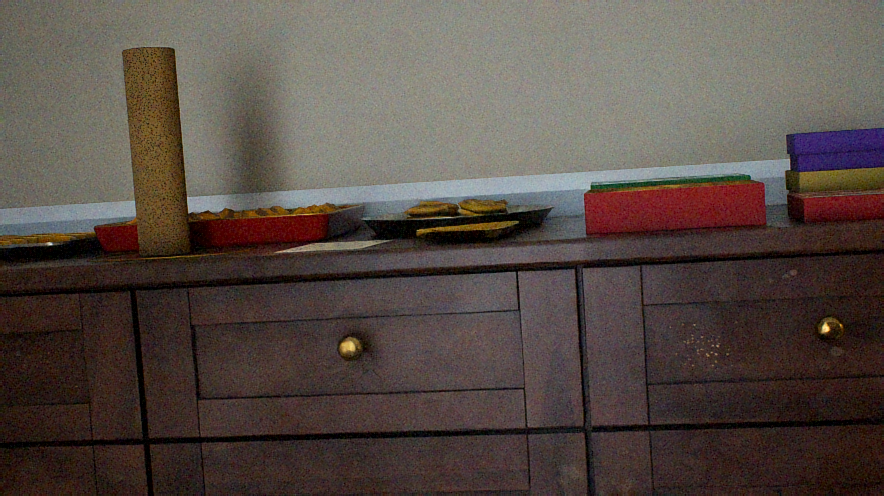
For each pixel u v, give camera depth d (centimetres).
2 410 139.3
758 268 123.7
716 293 124.6
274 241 150.7
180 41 180.3
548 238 127.5
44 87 184.6
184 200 142.6
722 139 168.4
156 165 140.0
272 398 133.7
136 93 139.5
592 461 128.4
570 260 125.3
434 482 131.4
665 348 126.7
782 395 124.4
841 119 165.5
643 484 127.6
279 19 177.5
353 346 129.3
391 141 176.3
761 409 124.9
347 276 129.9
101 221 182.7
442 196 173.4
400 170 176.4
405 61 174.9
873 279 121.9
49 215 184.1
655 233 124.4
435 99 174.7
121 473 137.5
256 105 179.2
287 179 179.4
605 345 127.0
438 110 174.7
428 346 131.0
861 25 164.0
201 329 135.2
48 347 138.5
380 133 176.5
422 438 131.2
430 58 174.3
